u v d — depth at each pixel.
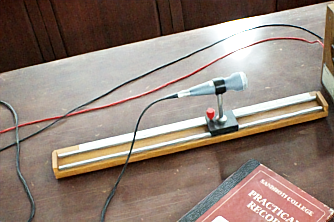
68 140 1.196
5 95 1.357
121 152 1.113
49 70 1.412
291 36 1.375
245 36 1.403
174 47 1.409
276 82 1.246
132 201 1.039
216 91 1.037
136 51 1.420
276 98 1.204
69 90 1.334
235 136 1.116
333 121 1.124
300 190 0.984
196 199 1.021
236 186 1.014
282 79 1.251
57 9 2.471
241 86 1.037
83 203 1.052
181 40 1.429
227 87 1.040
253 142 1.112
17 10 2.433
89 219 1.019
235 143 1.118
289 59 1.304
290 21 1.427
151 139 1.130
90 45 2.642
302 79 1.241
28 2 2.418
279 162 1.060
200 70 1.320
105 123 1.222
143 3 2.537
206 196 1.023
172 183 1.060
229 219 0.959
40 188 1.097
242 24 1.447
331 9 1.053
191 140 1.111
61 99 1.311
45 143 1.199
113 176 1.096
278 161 1.063
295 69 1.272
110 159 1.102
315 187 1.000
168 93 1.271
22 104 1.318
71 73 1.387
